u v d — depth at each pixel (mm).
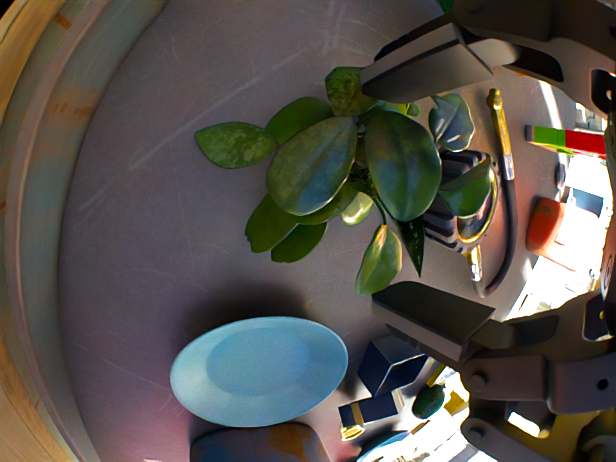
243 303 126
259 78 88
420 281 178
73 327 87
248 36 78
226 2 65
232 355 132
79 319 88
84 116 56
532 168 206
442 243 142
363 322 169
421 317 59
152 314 107
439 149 139
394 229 148
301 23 82
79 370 94
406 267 165
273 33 81
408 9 93
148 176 86
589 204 1994
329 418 215
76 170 68
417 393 283
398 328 65
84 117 56
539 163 213
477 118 144
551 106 196
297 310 142
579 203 2215
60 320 81
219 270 115
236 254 115
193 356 114
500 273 231
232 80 84
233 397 144
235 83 86
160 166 87
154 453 149
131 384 115
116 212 84
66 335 85
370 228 140
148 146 81
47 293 64
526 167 198
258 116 95
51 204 56
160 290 105
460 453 792
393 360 158
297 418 193
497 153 167
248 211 110
